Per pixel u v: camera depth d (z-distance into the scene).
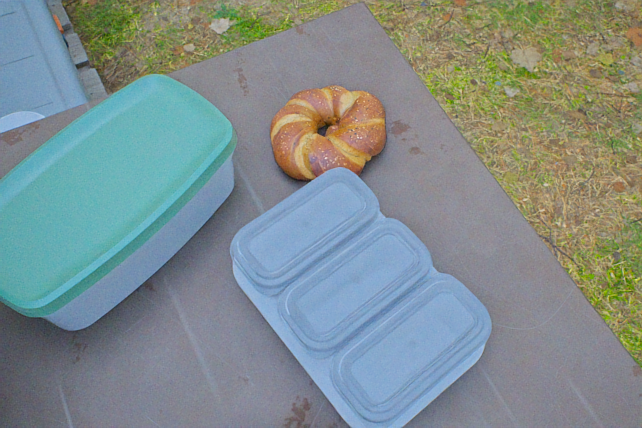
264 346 0.511
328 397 0.492
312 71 0.650
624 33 1.826
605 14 1.864
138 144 0.515
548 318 0.523
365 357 0.447
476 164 0.596
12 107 1.115
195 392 0.494
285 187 0.583
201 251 0.552
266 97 0.634
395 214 0.570
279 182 0.586
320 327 0.457
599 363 0.506
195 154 0.510
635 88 1.733
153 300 0.530
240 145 0.606
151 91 0.540
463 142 0.608
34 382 0.498
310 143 0.565
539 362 0.506
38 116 1.056
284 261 0.482
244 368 0.503
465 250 0.553
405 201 0.576
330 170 0.520
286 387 0.496
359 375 0.441
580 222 1.538
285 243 0.490
